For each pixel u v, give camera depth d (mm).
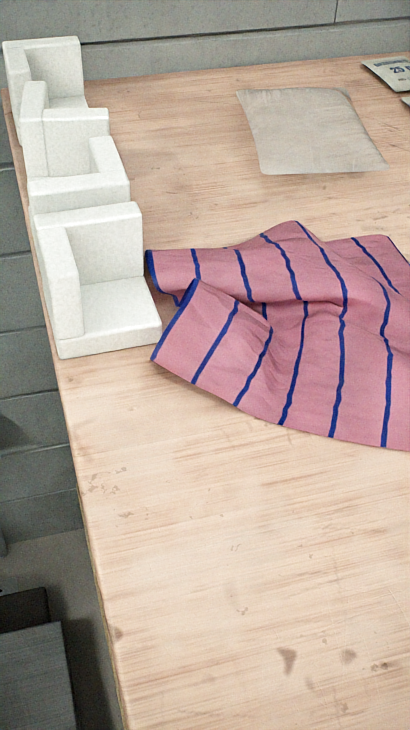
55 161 665
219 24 866
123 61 866
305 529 444
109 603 408
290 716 368
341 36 916
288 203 691
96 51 850
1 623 1269
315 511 453
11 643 1216
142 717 366
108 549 431
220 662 386
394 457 484
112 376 529
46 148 657
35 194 557
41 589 1315
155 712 368
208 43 878
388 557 432
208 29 867
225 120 802
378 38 930
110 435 491
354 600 413
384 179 725
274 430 498
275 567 426
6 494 1334
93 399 513
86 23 827
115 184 569
